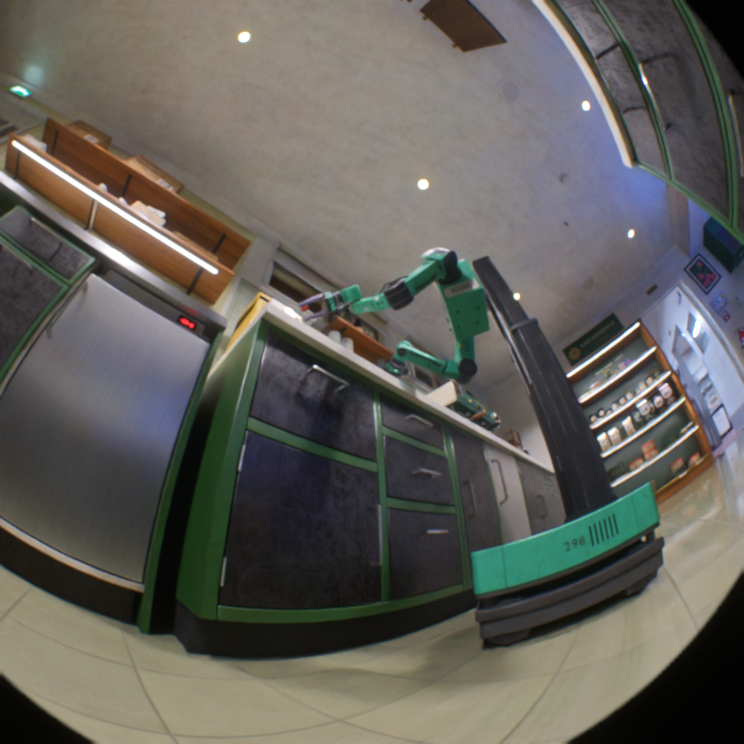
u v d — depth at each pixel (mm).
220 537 436
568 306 2729
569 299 2660
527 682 99
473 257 2423
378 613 495
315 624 439
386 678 232
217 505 475
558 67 1151
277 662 303
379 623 514
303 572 482
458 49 1267
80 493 394
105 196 1094
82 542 332
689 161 200
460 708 96
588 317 2824
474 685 145
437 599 614
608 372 2213
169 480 543
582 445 516
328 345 956
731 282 995
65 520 334
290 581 452
